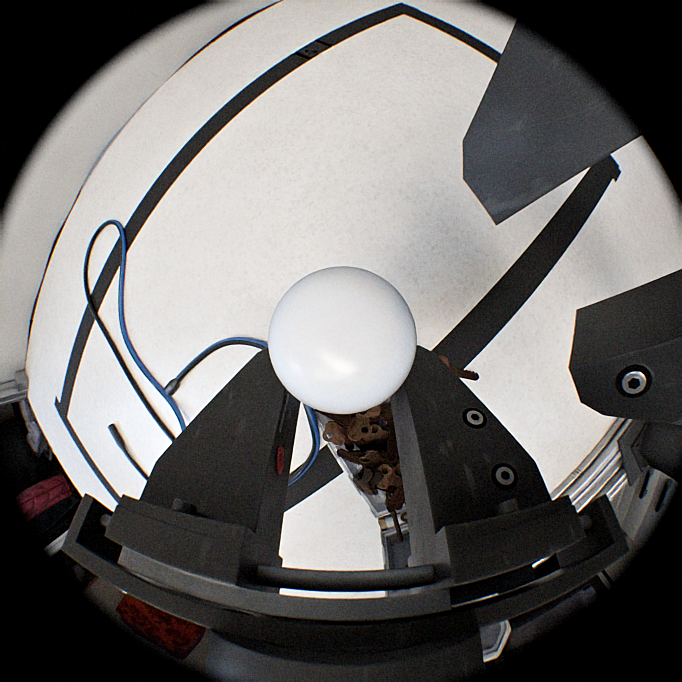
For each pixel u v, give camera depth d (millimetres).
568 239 206
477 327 229
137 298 263
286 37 202
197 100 226
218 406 76
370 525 264
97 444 308
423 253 227
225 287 249
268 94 219
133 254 258
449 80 195
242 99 222
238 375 89
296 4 187
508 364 229
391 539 219
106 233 261
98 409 296
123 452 286
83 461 325
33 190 169
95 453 313
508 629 80
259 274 244
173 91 227
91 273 270
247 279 246
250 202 237
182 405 271
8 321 247
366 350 64
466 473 57
